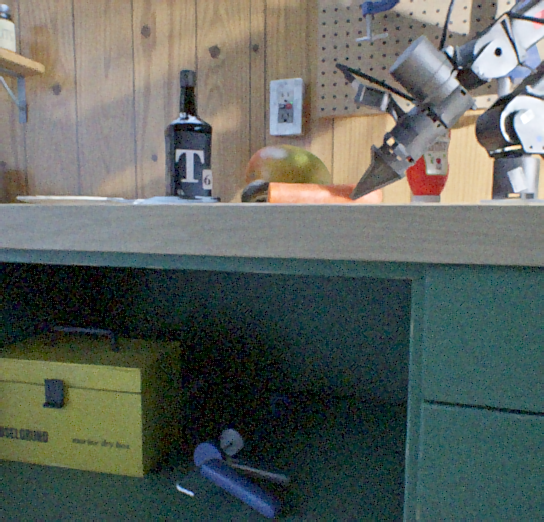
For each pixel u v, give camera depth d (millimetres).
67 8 1241
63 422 786
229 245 419
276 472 739
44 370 784
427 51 635
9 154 1340
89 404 772
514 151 685
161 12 1166
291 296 1132
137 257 492
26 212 479
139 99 1206
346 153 1071
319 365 1129
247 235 413
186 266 477
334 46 1030
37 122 1302
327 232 393
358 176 1068
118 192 1251
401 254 377
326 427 950
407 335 1062
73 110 1266
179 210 430
